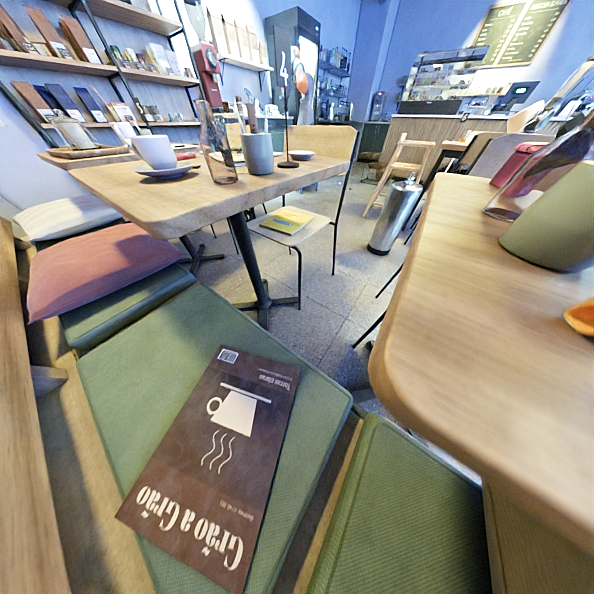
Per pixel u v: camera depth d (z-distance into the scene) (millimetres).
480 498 213
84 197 786
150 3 1167
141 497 209
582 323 81
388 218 1139
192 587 169
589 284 105
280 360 345
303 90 1778
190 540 187
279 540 191
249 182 275
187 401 287
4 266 441
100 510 232
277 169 355
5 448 184
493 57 2857
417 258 123
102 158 539
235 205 233
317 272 1218
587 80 2510
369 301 1027
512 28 2599
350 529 197
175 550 182
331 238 1570
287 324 909
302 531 223
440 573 175
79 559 203
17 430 203
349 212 2032
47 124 1068
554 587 130
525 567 143
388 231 1199
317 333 872
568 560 136
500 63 2855
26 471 181
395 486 222
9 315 330
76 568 199
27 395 241
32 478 179
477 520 200
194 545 185
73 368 372
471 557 182
